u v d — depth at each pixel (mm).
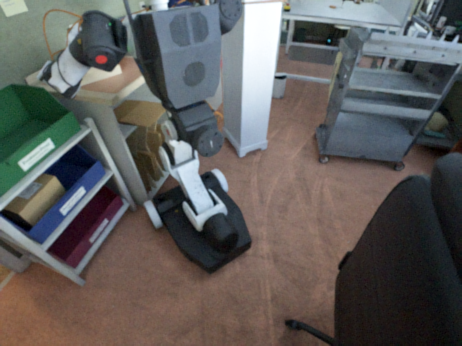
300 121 2488
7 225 825
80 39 616
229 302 1247
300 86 3094
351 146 1832
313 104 2748
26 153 866
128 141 1432
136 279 1336
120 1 1627
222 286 1309
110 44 608
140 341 1109
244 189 1823
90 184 1256
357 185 1834
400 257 374
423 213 337
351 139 1784
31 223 1040
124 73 1241
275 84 2733
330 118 1833
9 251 1253
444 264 275
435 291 270
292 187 1831
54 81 708
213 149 854
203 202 1320
